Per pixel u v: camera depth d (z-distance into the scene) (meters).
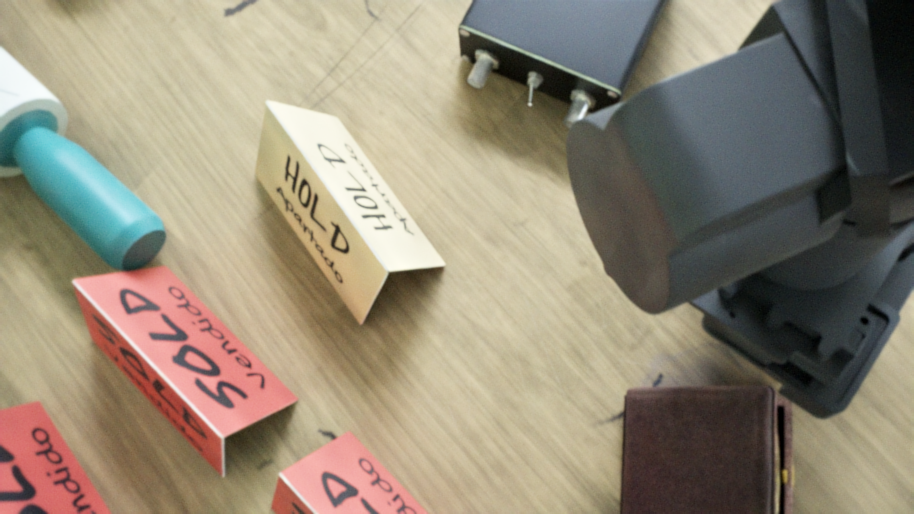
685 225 0.184
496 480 0.434
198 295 0.462
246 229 0.469
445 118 0.478
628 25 0.443
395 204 0.461
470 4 0.451
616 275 0.239
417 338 0.452
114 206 0.430
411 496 0.434
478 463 0.436
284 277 0.462
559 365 0.446
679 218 0.185
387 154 0.475
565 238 0.460
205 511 0.437
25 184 0.481
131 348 0.398
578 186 0.240
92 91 0.492
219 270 0.465
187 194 0.475
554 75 0.451
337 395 0.447
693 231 0.183
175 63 0.493
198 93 0.488
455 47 0.488
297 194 0.439
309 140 0.424
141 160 0.481
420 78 0.484
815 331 0.292
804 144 0.184
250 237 0.468
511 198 0.467
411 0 0.495
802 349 0.295
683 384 0.441
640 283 0.222
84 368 0.456
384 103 0.482
